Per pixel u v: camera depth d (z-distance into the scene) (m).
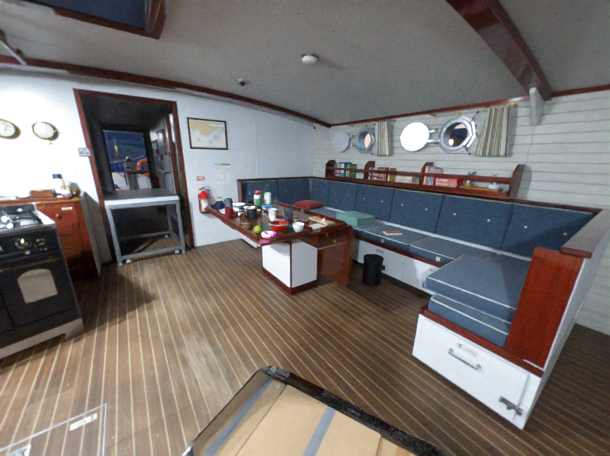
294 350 1.690
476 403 1.341
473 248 2.368
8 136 2.277
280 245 2.385
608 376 1.522
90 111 4.470
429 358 1.522
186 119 3.140
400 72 1.943
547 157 2.000
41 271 1.571
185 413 1.267
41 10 1.294
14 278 1.481
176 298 2.285
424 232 2.892
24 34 1.604
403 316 2.072
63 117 2.503
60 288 1.659
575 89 1.819
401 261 2.522
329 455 0.576
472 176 2.285
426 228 2.804
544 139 1.997
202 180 3.426
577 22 1.203
